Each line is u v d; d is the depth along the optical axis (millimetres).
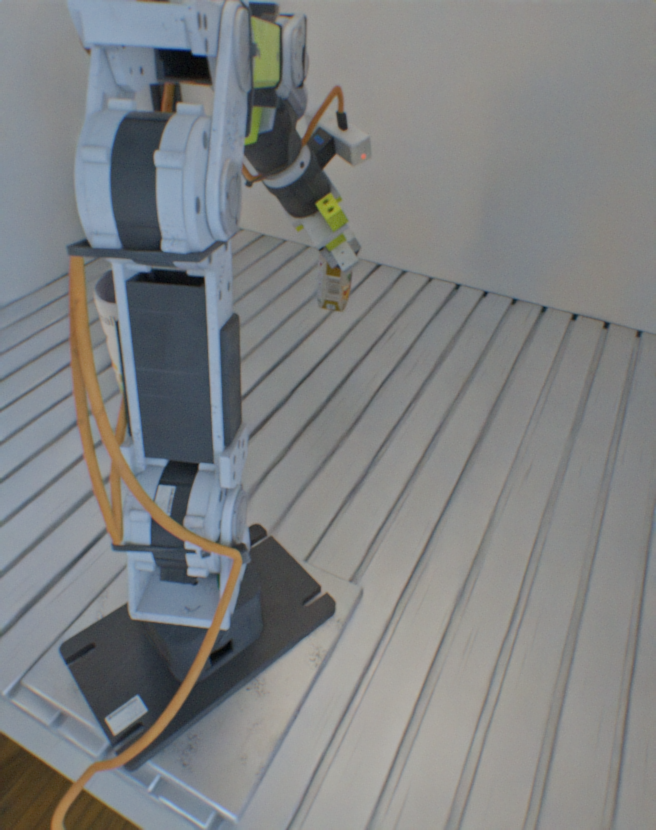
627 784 462
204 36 298
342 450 736
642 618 573
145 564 423
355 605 562
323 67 967
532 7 797
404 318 980
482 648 544
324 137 624
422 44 882
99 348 885
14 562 603
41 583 579
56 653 511
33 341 893
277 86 471
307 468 711
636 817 445
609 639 555
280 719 476
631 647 562
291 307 995
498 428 778
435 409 803
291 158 581
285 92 512
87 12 287
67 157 983
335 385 836
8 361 852
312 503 669
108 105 323
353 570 603
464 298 1038
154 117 314
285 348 902
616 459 741
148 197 306
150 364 387
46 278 1021
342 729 497
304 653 519
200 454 415
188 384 391
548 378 886
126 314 372
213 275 355
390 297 1032
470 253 1034
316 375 852
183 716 466
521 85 854
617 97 811
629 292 949
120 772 457
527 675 526
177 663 465
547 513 685
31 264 986
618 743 496
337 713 495
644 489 703
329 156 633
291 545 624
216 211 325
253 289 1051
